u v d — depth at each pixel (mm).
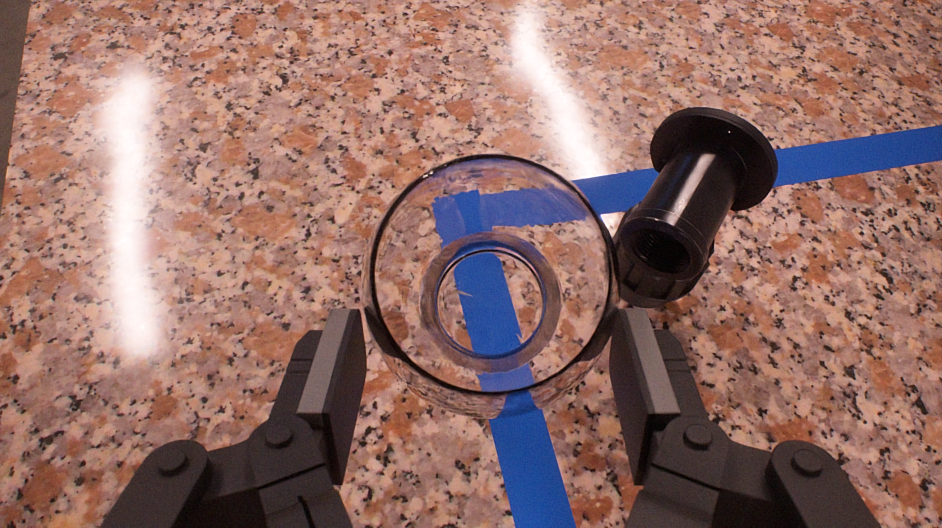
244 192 367
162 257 344
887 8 482
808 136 413
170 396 308
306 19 439
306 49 425
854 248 372
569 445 307
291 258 348
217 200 363
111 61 410
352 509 288
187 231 353
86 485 286
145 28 426
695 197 269
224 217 358
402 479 295
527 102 413
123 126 385
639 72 432
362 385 167
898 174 402
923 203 392
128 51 415
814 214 383
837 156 406
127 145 379
